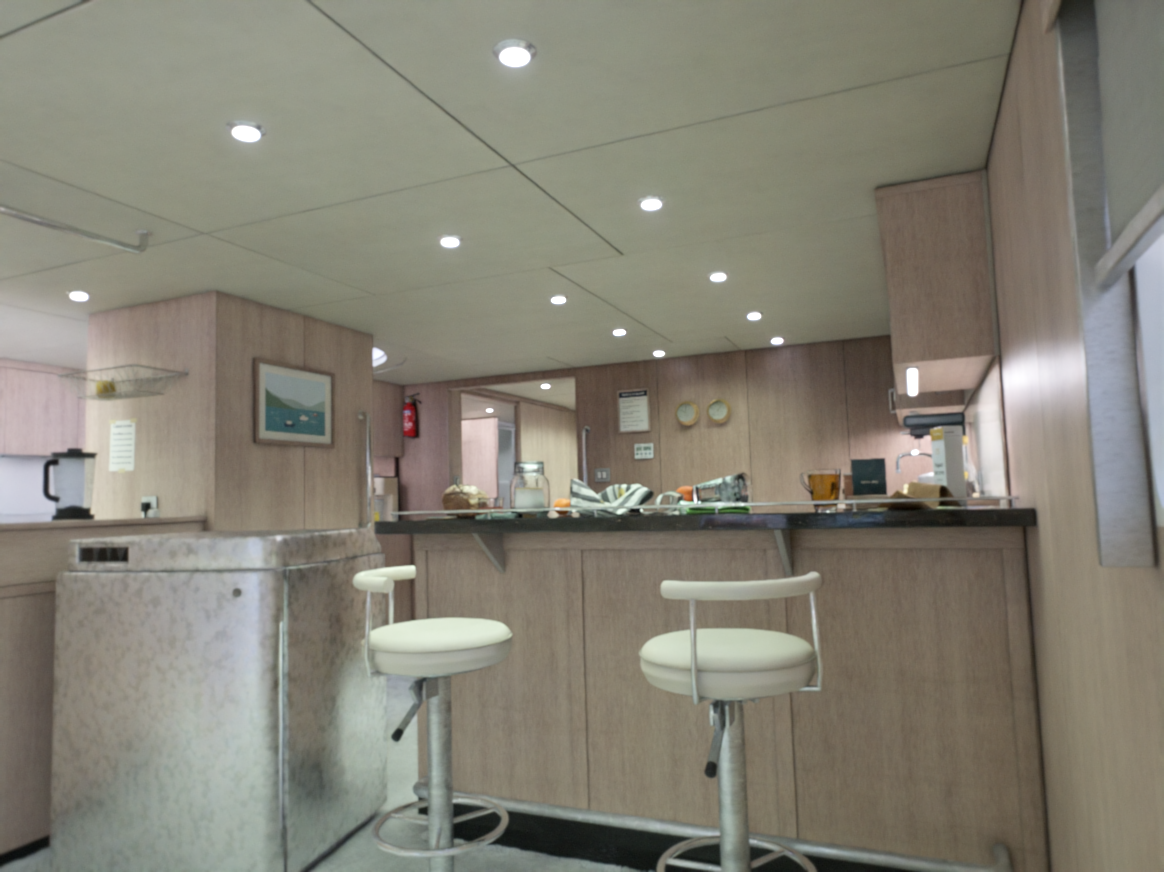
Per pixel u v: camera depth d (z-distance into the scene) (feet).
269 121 5.728
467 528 7.129
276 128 5.836
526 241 8.544
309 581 7.412
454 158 6.435
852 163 6.771
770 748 6.623
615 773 7.156
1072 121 2.872
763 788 6.625
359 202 7.305
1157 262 2.664
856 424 14.388
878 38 4.911
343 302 10.861
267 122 5.742
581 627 7.358
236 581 6.881
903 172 6.996
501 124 5.880
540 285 10.306
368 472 12.395
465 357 15.235
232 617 6.858
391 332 12.836
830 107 5.773
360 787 8.116
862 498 6.430
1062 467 4.327
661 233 8.418
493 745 7.672
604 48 4.929
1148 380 2.653
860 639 6.393
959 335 6.941
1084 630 4.019
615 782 7.150
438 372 16.877
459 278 9.872
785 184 7.186
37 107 5.433
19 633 7.782
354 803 7.989
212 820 6.737
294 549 7.282
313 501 11.465
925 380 8.278
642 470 15.990
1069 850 4.912
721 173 6.897
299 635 7.217
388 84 5.274
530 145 6.242
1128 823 3.360
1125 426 2.748
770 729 6.633
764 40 4.895
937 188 7.090
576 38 4.813
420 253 8.843
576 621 7.382
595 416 16.482
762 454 15.039
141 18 4.490
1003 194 5.983
